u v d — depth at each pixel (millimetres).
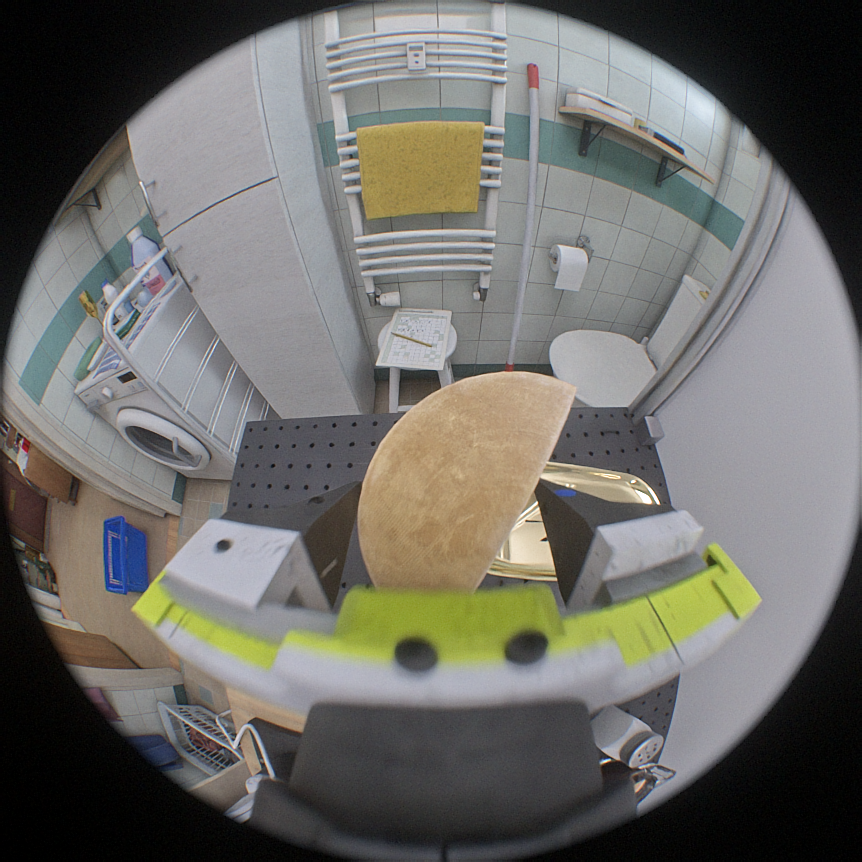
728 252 421
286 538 67
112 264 418
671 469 268
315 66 168
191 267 408
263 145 231
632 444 305
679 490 250
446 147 416
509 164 506
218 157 211
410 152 427
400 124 356
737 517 150
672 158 279
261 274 487
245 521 76
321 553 83
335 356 756
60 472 741
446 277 873
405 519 120
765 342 108
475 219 679
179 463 844
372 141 388
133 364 329
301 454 310
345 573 248
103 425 554
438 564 115
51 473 607
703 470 210
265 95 139
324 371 807
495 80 232
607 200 548
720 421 184
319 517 84
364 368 1097
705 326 173
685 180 357
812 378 56
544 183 546
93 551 784
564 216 636
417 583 118
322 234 573
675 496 257
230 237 383
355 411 1009
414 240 743
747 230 71
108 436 584
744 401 148
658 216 534
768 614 66
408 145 409
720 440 185
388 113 363
